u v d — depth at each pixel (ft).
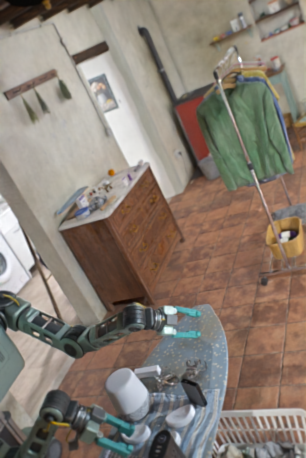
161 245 13.375
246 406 8.005
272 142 9.468
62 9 12.924
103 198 11.977
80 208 12.003
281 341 9.016
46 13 13.106
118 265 11.933
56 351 12.368
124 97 17.470
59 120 13.065
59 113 13.141
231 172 10.087
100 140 14.787
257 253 12.265
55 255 11.821
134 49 18.035
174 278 13.038
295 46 19.663
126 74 17.075
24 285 17.628
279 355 8.712
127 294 12.392
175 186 18.945
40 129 12.223
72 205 12.722
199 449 4.158
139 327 4.319
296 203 13.784
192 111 18.769
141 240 12.423
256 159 9.823
